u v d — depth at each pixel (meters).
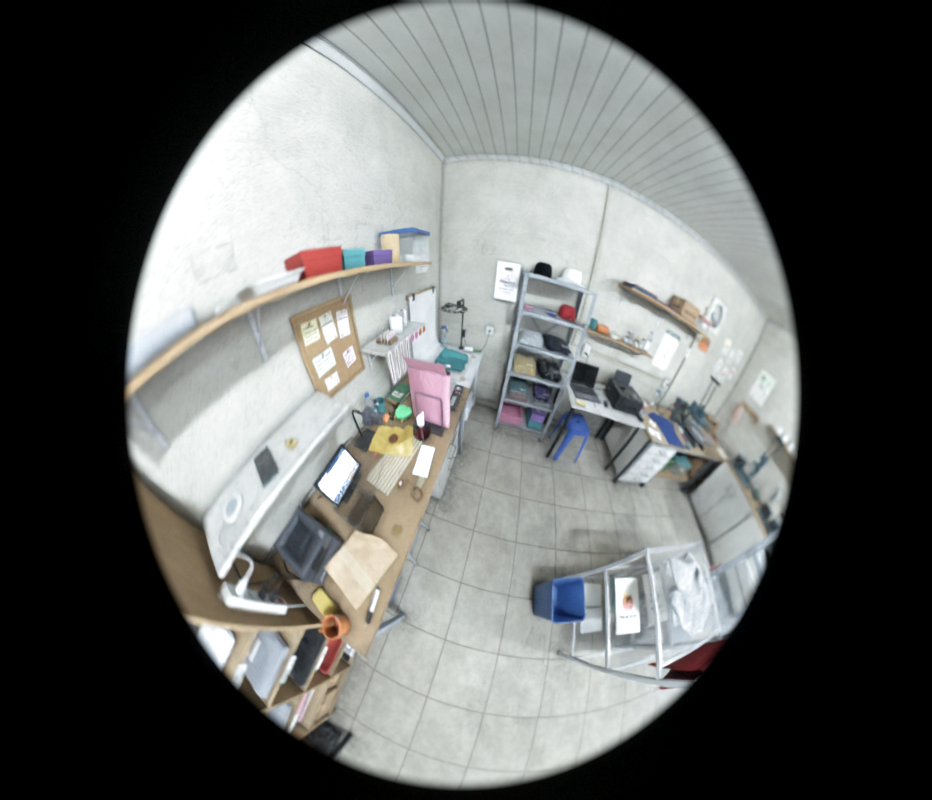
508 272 1.483
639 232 0.849
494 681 0.468
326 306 0.623
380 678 0.415
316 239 0.466
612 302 1.293
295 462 0.402
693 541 0.740
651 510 1.217
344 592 0.407
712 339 0.824
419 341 1.616
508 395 1.900
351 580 0.449
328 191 0.413
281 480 0.347
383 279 0.959
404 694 0.366
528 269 1.448
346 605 0.376
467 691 0.421
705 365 0.990
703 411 1.001
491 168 1.024
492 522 1.355
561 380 1.602
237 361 0.296
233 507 0.218
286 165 0.209
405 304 1.276
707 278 0.620
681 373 1.220
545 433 2.157
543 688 0.381
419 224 1.122
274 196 0.234
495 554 1.155
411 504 0.739
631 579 0.517
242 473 0.306
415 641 0.653
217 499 0.205
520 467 1.782
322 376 0.688
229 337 0.255
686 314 0.817
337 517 0.623
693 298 0.812
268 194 0.212
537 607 0.778
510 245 1.380
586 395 1.517
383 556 0.548
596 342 1.557
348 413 0.917
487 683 0.460
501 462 1.824
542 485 1.620
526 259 1.405
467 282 1.697
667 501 1.232
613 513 1.304
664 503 1.227
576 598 0.684
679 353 1.145
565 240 1.189
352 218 0.588
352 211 0.570
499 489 1.593
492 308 1.769
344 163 0.403
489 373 2.203
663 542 0.911
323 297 0.600
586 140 0.472
